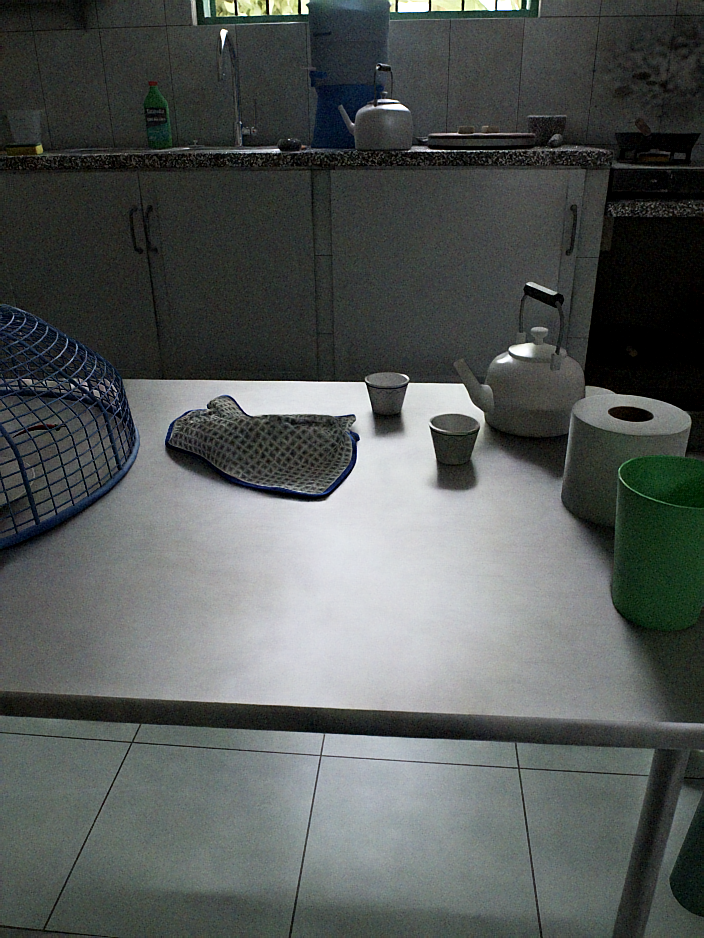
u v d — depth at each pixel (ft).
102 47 8.480
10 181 7.315
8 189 7.377
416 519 2.354
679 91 8.129
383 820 3.289
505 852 3.135
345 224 7.200
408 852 3.141
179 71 8.519
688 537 1.667
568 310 7.360
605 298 9.229
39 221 7.490
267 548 2.203
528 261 7.215
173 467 2.728
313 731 1.622
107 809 3.352
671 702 1.601
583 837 3.195
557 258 7.176
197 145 8.460
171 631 1.847
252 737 3.746
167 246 7.483
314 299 7.557
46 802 3.388
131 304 7.787
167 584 2.036
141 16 8.303
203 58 8.436
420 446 2.879
